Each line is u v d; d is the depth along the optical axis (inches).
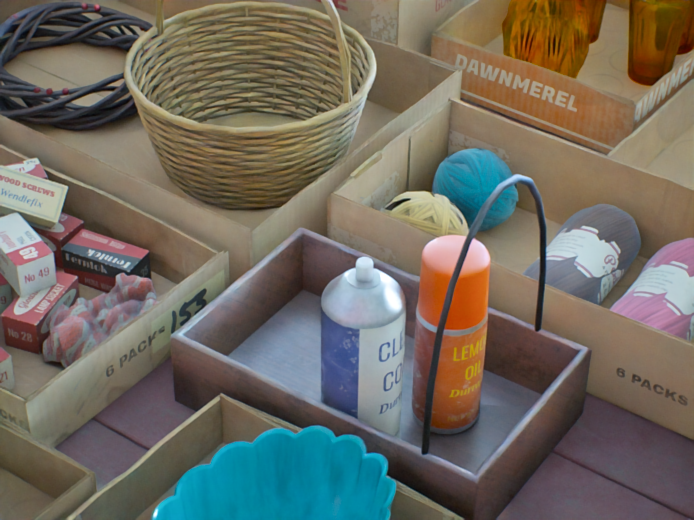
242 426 51.57
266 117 67.84
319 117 59.60
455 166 60.70
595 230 58.13
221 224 57.39
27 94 66.14
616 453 52.88
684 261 56.76
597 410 54.51
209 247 57.27
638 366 53.08
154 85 65.02
